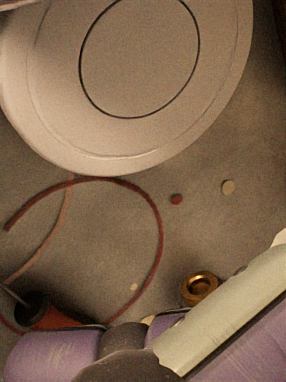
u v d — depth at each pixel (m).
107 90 0.304
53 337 0.132
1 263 0.367
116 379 0.086
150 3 0.294
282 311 0.091
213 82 0.328
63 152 0.313
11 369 0.131
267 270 0.094
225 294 0.094
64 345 0.130
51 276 0.385
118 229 0.390
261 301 0.091
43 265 0.379
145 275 0.413
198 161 0.392
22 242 0.367
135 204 0.387
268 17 0.369
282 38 0.373
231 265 0.440
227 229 0.425
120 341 0.127
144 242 0.402
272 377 0.088
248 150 0.404
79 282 0.395
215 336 0.089
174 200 0.396
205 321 0.090
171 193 0.394
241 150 0.402
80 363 0.127
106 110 0.309
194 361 0.088
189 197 0.401
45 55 0.287
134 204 0.387
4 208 0.353
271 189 0.425
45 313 0.365
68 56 0.290
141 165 0.334
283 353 0.090
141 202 0.388
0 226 0.357
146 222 0.396
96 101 0.304
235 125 0.392
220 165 0.400
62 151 0.312
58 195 0.363
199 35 0.312
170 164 0.385
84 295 0.401
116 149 0.322
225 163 0.401
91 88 0.301
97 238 0.386
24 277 0.377
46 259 0.378
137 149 0.327
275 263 0.094
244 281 0.095
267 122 0.401
